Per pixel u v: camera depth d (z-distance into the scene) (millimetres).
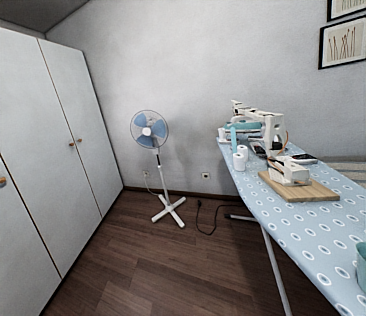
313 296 712
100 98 1646
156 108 1403
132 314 799
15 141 858
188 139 1364
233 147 726
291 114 1004
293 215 381
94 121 1537
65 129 1190
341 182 440
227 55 1052
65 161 1148
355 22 778
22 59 960
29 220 866
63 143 1154
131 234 1270
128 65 1388
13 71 901
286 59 933
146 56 1293
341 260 280
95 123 1548
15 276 771
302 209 390
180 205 1449
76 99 1348
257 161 634
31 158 924
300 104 970
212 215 1260
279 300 725
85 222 1242
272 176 490
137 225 1344
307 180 440
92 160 1427
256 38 962
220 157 1292
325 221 350
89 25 1431
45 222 947
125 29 1298
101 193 1478
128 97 1493
